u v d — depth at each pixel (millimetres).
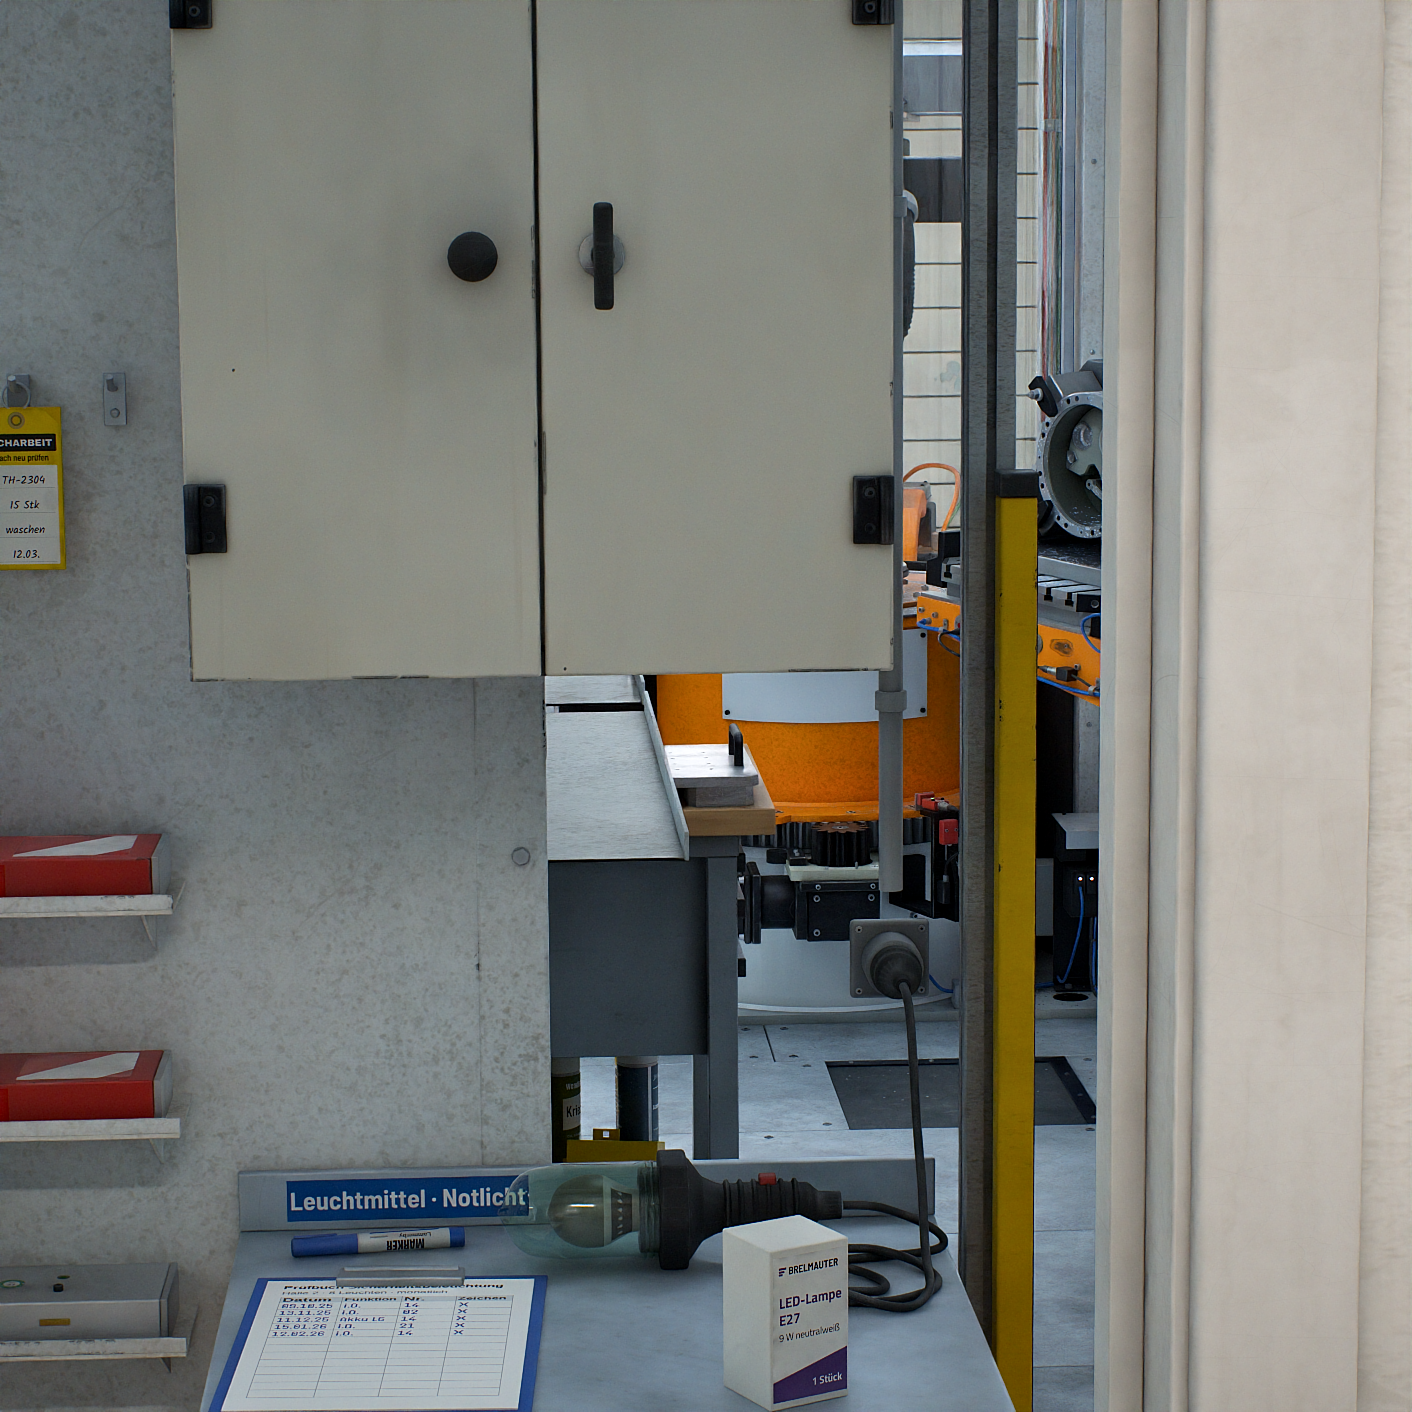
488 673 2661
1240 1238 1126
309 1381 2631
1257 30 1070
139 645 2944
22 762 2953
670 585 2659
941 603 7285
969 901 2970
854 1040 7392
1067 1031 7453
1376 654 1113
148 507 2927
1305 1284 1128
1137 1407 1192
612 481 2645
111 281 2898
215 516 2627
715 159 2614
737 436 2645
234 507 2631
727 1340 2617
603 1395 2610
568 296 2622
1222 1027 1116
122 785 2961
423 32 2588
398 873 2985
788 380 2641
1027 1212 2966
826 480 2654
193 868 2975
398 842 2981
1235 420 1088
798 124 2613
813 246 2627
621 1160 5544
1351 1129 1121
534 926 2998
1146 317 1137
